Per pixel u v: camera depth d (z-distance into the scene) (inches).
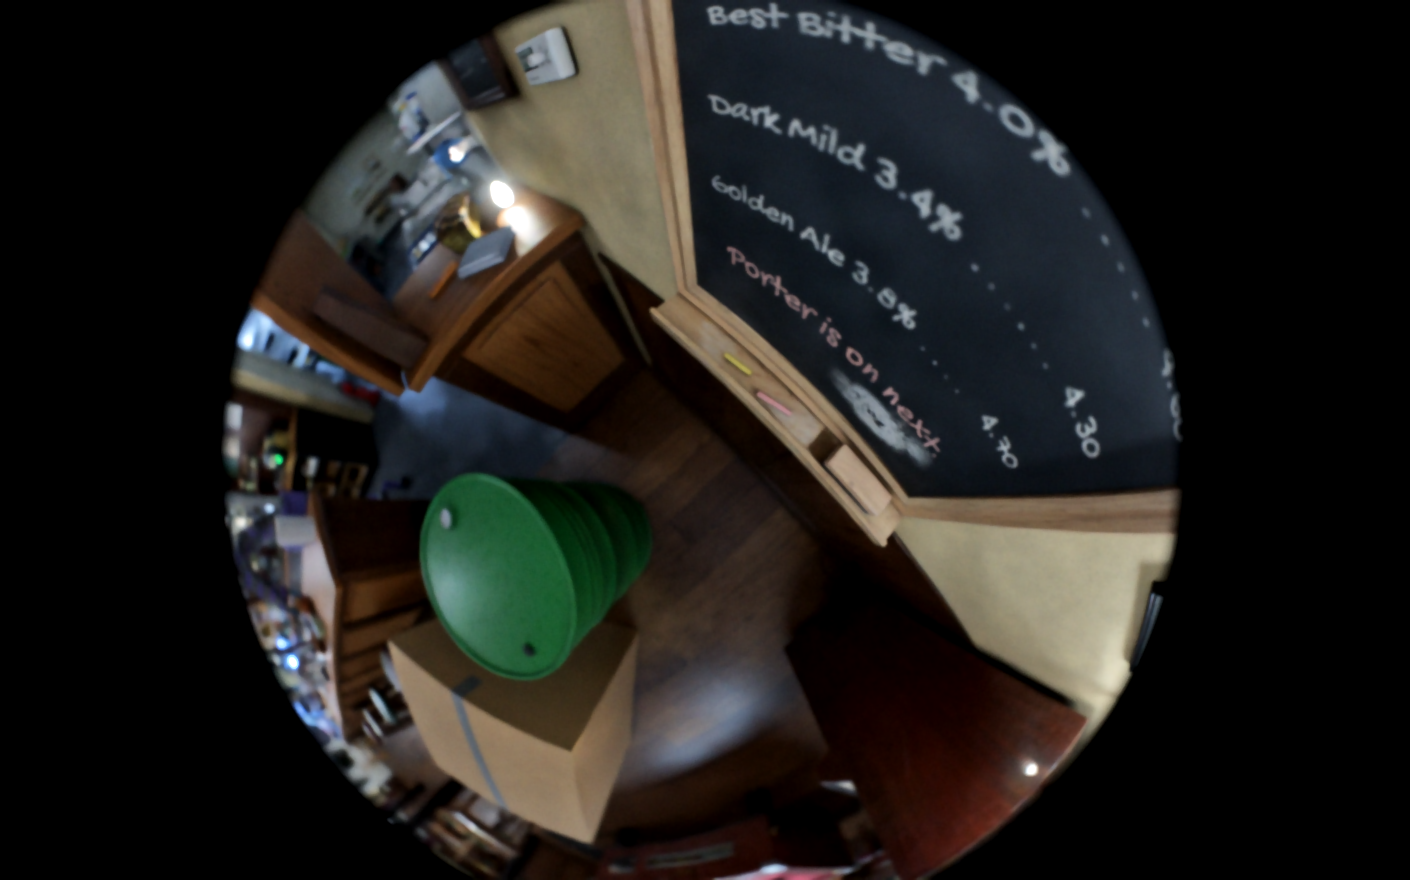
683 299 18.54
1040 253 2.11
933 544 16.38
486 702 21.44
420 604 47.56
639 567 49.15
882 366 10.07
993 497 8.31
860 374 11.67
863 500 15.36
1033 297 3.02
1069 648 4.70
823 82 2.34
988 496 8.66
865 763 16.28
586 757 22.68
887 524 16.43
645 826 44.11
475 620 22.61
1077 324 2.16
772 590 55.30
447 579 23.19
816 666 38.93
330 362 53.66
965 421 7.89
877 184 4.36
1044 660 7.34
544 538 23.51
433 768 43.14
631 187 11.98
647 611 55.49
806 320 11.87
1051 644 6.54
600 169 11.72
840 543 42.98
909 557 20.90
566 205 19.59
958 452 9.17
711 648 54.14
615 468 59.05
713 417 50.17
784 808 44.79
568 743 20.38
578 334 38.38
